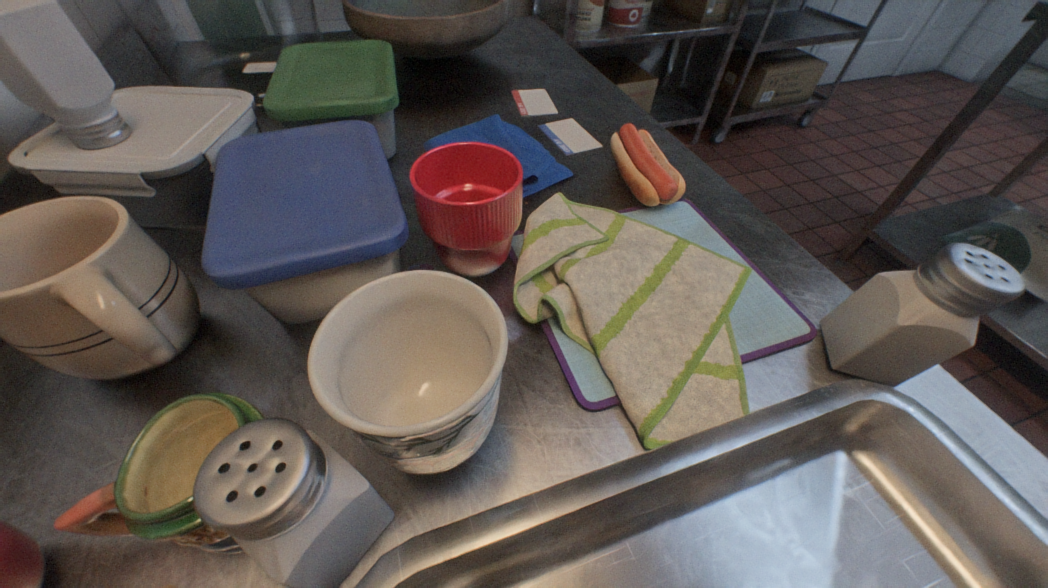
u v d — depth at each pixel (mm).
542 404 270
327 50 481
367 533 201
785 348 300
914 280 247
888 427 239
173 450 209
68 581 202
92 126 320
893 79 2976
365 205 289
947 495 219
